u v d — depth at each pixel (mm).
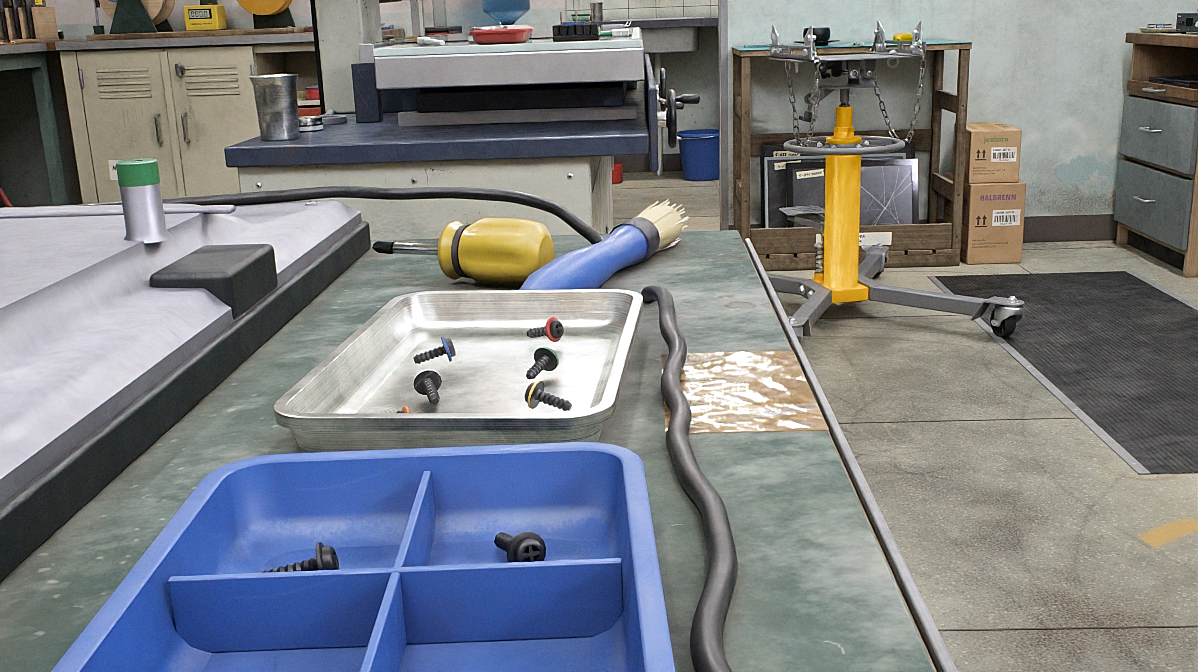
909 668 234
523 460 296
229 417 397
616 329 472
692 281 568
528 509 297
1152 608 1811
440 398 402
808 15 4293
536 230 556
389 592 233
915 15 4282
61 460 317
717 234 682
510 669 235
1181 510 2146
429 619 244
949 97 4131
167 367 392
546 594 243
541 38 2045
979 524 2119
